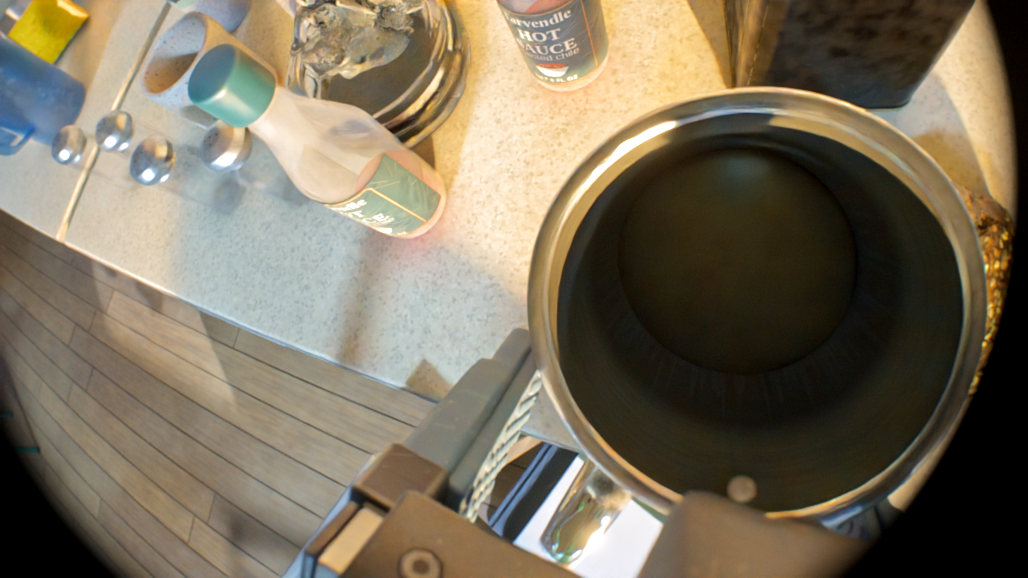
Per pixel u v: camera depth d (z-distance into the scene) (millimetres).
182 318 1594
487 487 79
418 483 60
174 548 1285
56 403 1719
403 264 318
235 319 356
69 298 1905
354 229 343
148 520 1356
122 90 555
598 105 307
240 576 1181
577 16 250
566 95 319
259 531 1213
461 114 345
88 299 1845
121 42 601
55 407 1715
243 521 1240
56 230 505
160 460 1420
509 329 277
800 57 212
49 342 1867
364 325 313
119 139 366
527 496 830
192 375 1490
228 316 359
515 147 319
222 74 176
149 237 429
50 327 1898
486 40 361
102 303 1798
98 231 467
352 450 1206
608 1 333
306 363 1349
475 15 374
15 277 2178
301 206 370
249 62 184
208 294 375
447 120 348
